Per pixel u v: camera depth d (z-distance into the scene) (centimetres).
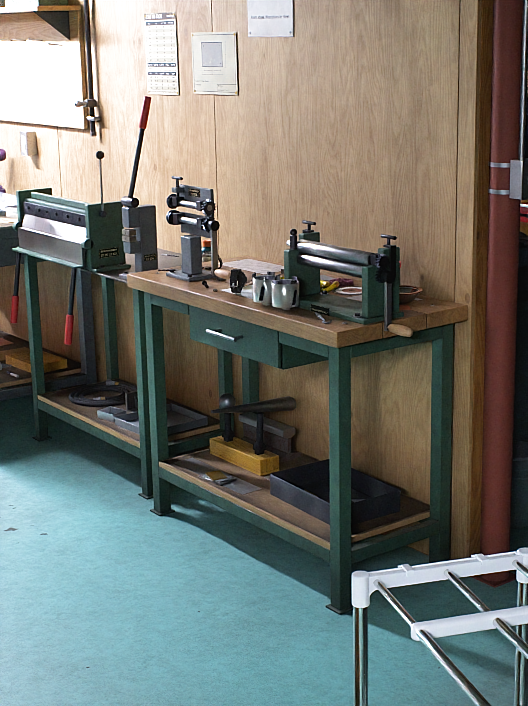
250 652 344.1
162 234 497.5
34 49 553.5
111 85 509.7
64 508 449.7
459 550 388.9
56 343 589.2
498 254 357.8
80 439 524.3
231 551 410.0
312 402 436.8
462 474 382.0
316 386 433.4
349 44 390.4
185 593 380.5
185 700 320.4
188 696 322.3
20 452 509.9
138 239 439.9
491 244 358.6
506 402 368.6
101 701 320.8
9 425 544.8
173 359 506.7
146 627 359.6
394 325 344.2
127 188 513.2
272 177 433.5
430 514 386.7
